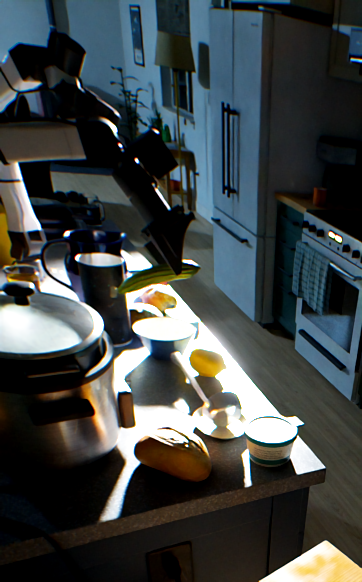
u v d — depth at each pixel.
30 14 6.606
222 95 3.359
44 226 1.786
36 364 0.783
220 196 3.764
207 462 0.943
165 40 4.912
